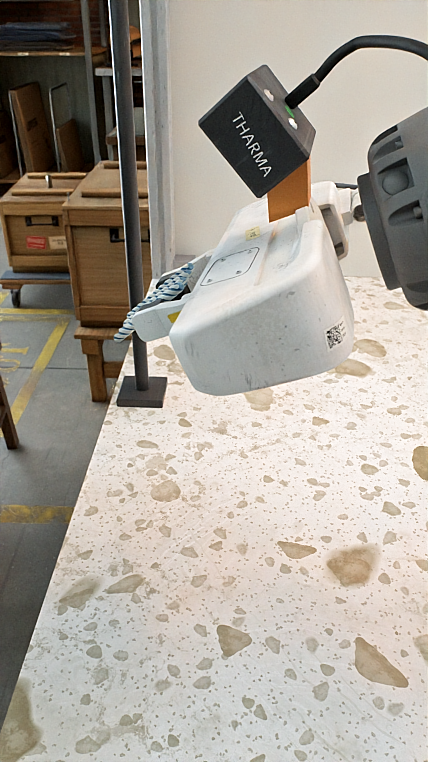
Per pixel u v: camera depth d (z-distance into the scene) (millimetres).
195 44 925
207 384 264
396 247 272
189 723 424
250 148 271
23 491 1765
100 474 649
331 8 889
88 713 429
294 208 303
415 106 959
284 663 464
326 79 944
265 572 539
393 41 253
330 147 1001
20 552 1569
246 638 482
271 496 623
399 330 944
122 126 590
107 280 1901
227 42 922
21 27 3933
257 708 433
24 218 2620
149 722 424
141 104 4649
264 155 271
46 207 2578
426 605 510
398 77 937
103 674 454
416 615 502
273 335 249
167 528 584
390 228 270
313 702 437
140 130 2423
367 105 962
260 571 540
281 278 242
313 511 605
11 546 1586
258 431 717
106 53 4399
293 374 258
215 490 630
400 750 408
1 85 4554
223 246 344
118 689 444
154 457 674
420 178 258
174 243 1102
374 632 488
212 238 1099
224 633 486
